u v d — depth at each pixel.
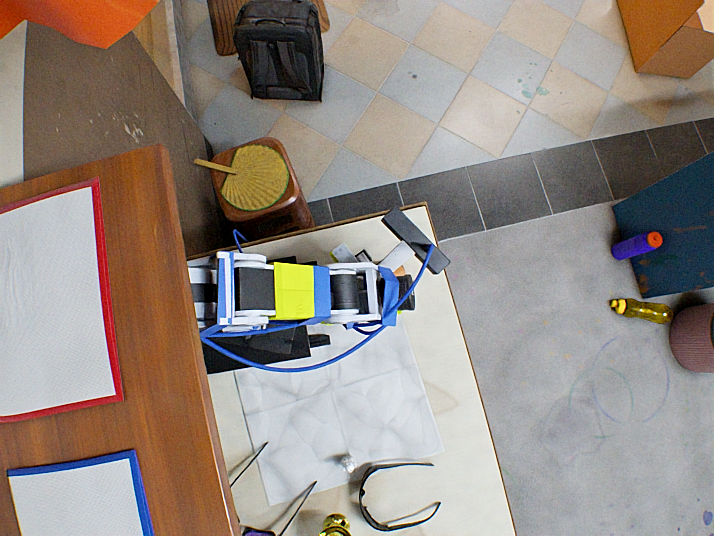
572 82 1.836
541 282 1.660
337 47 1.856
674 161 1.769
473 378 0.815
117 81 0.899
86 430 0.320
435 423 0.797
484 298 1.647
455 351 0.824
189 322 0.338
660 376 1.590
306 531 0.758
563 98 1.819
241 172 1.291
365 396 0.806
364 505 0.769
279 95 1.742
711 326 1.376
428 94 1.814
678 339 1.562
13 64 0.526
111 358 0.328
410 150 1.763
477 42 1.869
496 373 1.593
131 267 0.345
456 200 1.722
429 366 0.818
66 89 0.670
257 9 1.446
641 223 1.561
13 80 0.523
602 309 1.641
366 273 0.586
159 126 1.136
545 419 1.560
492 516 0.765
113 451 0.317
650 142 1.785
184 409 0.324
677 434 1.545
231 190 1.279
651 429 1.550
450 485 0.776
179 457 0.317
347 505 0.768
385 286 0.583
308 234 0.867
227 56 1.846
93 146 0.736
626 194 1.735
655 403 1.570
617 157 1.767
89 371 0.326
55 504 0.305
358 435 0.792
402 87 1.819
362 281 0.654
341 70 1.833
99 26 0.204
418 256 0.636
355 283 0.566
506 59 1.853
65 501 0.306
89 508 0.305
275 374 0.813
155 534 0.305
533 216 1.712
